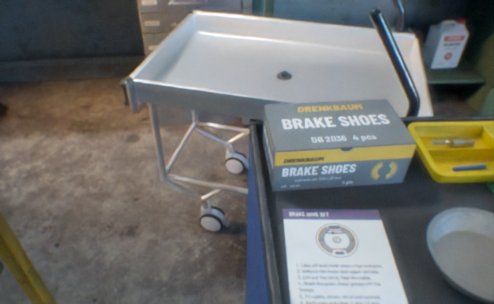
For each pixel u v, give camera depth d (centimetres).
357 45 157.5
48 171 207.2
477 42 241.7
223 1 185.3
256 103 118.3
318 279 51.9
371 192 63.9
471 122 73.8
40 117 244.7
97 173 205.7
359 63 150.6
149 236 174.9
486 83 235.2
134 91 125.3
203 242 172.4
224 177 203.2
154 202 190.2
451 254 53.1
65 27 255.3
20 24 252.0
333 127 63.2
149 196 193.5
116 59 263.3
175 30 155.4
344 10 257.8
